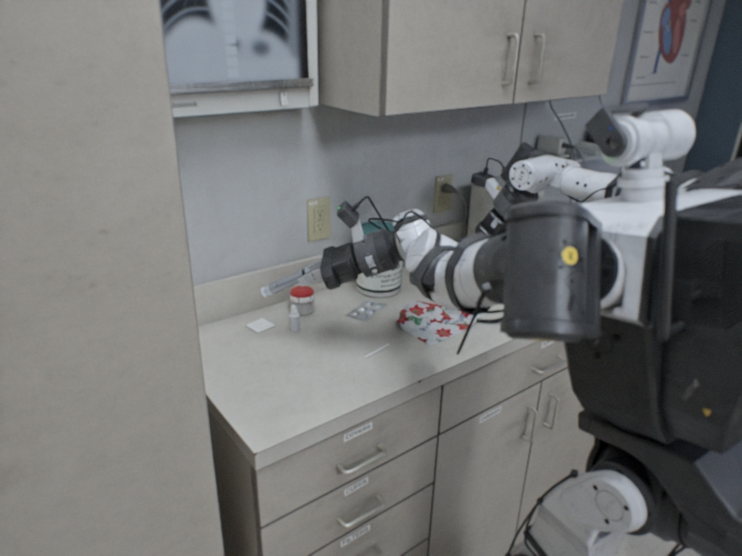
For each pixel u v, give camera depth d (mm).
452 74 1213
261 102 1201
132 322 816
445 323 1383
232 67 1130
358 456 1152
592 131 751
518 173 1303
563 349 1520
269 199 1394
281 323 1394
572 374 809
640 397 723
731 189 828
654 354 684
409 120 1575
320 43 1261
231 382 1164
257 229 1403
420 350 1292
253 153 1327
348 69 1202
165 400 893
